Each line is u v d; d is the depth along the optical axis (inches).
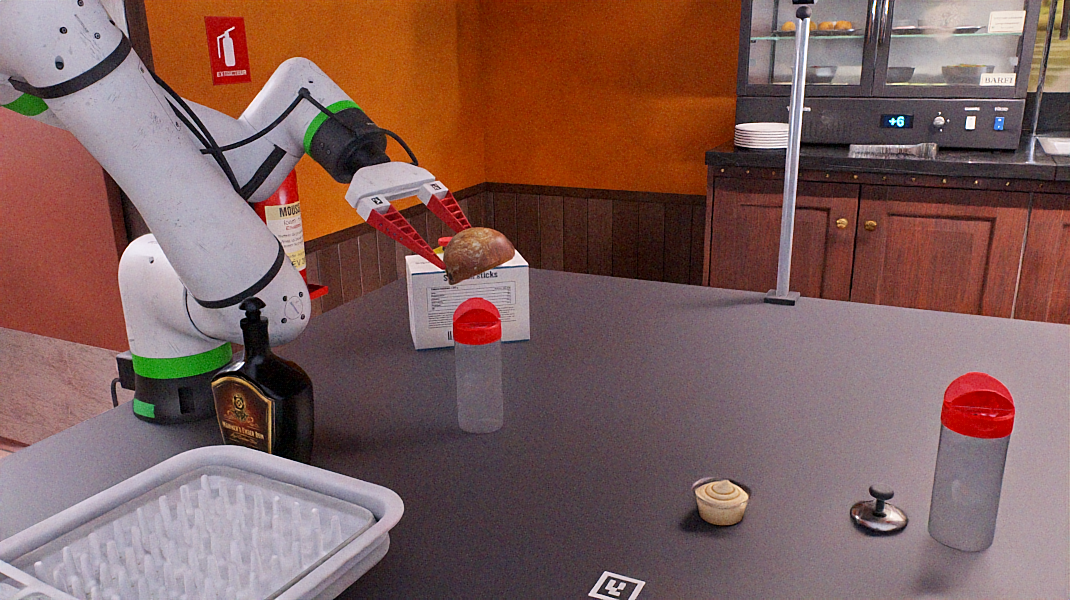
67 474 43.57
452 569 35.25
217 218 40.29
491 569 35.20
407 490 41.35
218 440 46.83
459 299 58.64
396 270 131.74
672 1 131.22
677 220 140.62
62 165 91.79
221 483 36.94
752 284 106.15
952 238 95.23
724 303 68.12
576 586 34.03
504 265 58.77
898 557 35.54
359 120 49.36
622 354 57.95
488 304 46.47
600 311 66.78
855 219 98.88
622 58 136.93
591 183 145.19
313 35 109.01
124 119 36.03
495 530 37.92
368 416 49.37
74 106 35.09
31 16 32.65
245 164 50.17
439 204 50.09
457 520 38.75
